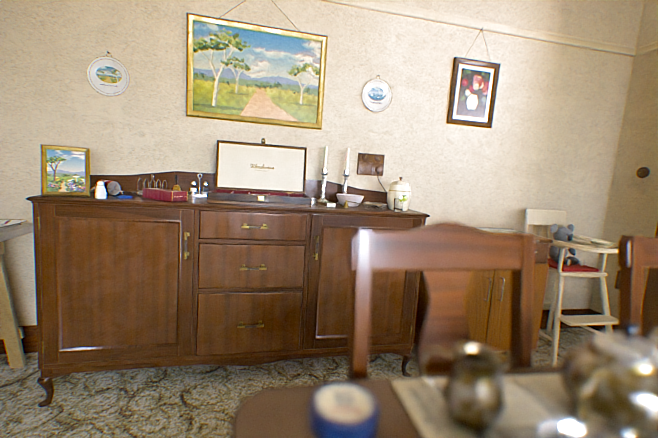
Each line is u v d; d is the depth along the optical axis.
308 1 2.055
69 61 1.833
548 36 2.423
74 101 1.862
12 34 1.765
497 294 2.041
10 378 1.737
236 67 2.007
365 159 2.244
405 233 0.664
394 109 2.265
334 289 1.804
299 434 0.461
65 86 1.844
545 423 0.387
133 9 1.864
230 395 1.707
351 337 0.649
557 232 2.351
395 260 0.660
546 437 0.384
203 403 1.638
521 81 2.445
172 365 1.670
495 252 0.715
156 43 1.909
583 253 2.781
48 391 1.572
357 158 2.255
